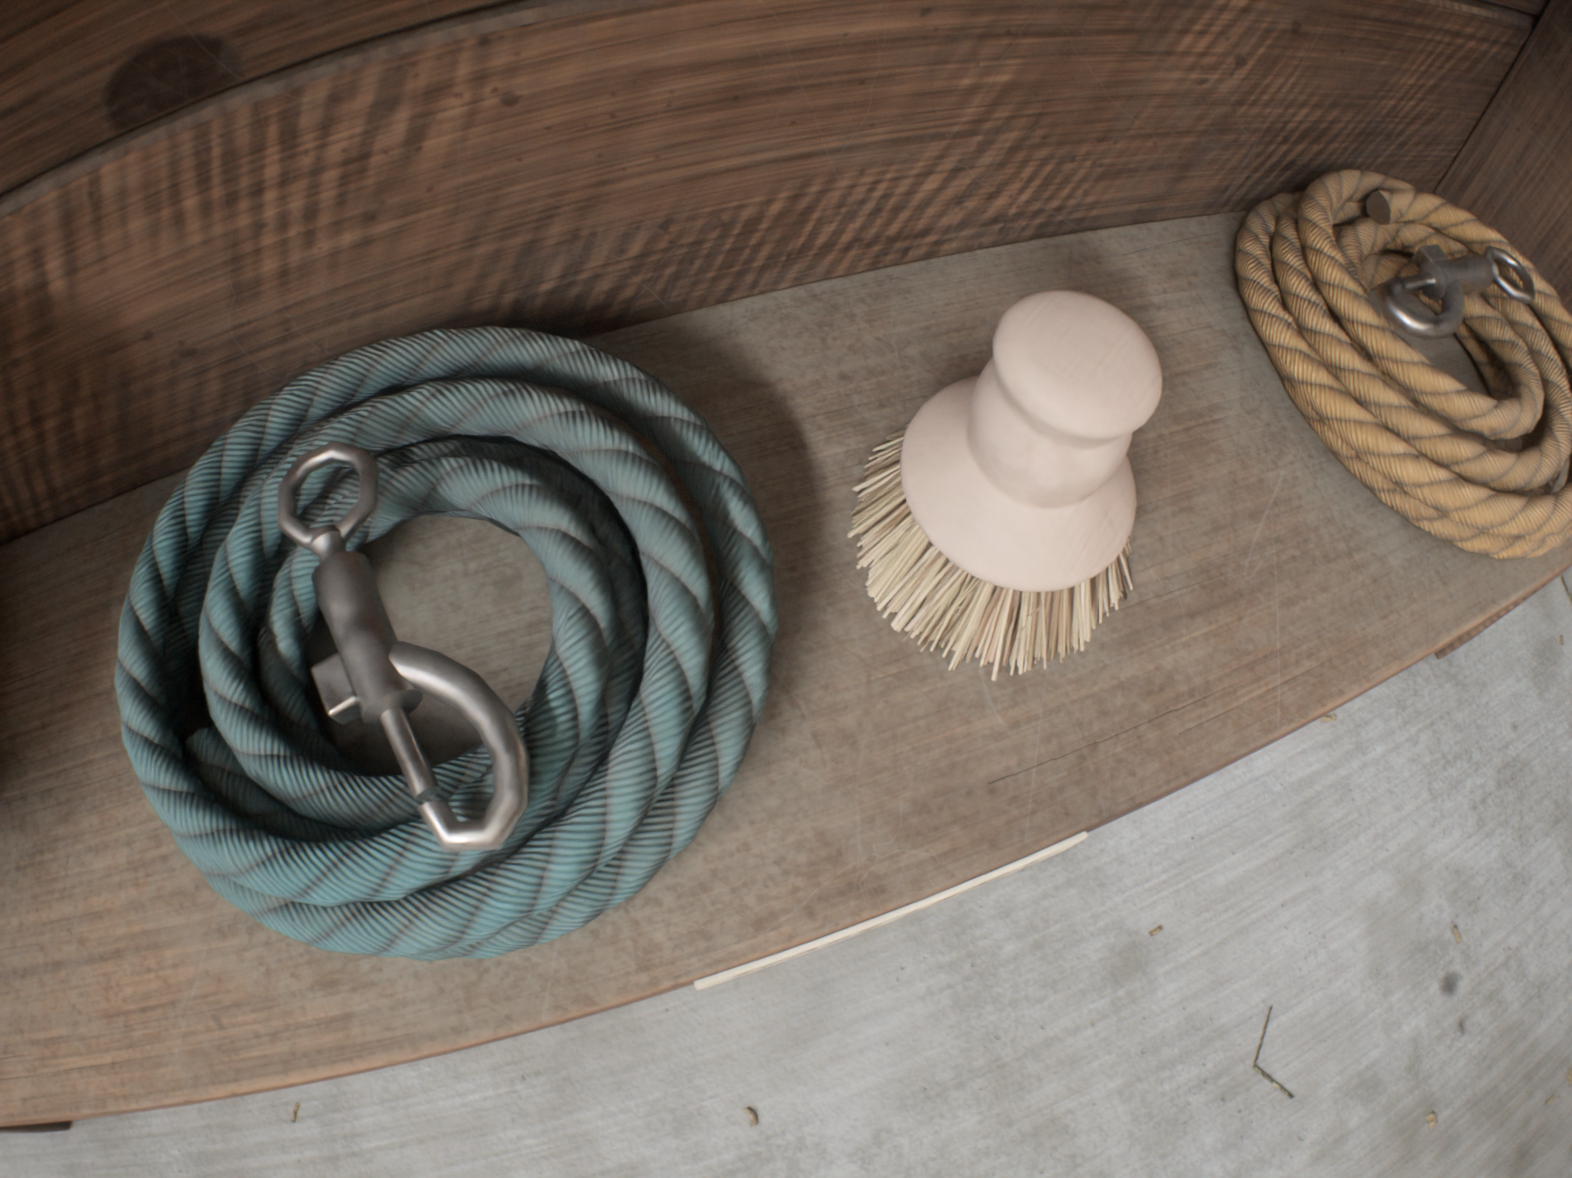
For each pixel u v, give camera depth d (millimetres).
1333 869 396
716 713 210
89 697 226
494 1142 334
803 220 272
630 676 204
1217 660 251
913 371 283
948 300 295
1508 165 304
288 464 209
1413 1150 336
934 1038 362
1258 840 401
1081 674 247
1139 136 279
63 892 203
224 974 201
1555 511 228
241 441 216
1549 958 375
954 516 223
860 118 242
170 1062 189
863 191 269
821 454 269
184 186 179
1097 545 223
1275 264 284
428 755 228
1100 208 309
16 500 234
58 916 200
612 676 201
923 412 238
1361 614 259
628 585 211
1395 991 371
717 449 228
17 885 201
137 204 176
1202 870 395
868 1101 351
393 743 171
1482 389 305
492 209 227
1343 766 418
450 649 240
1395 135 310
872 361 283
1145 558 262
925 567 234
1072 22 228
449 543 252
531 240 242
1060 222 310
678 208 251
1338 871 396
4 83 130
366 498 189
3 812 209
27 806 211
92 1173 299
